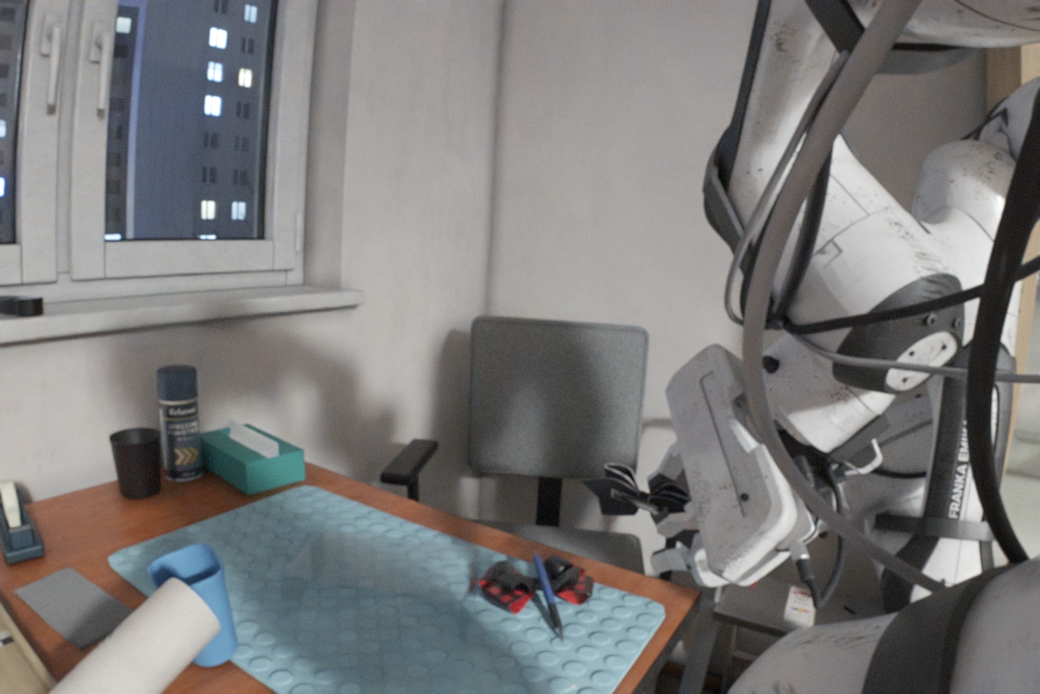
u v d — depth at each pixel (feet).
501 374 4.891
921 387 4.041
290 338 4.008
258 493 2.993
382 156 4.465
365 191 4.381
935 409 1.506
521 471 5.035
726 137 1.168
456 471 5.845
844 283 0.996
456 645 1.928
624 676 1.824
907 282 0.934
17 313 2.447
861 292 0.973
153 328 3.154
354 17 3.986
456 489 5.883
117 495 2.762
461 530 2.792
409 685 1.712
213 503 2.820
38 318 2.466
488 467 5.058
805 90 0.965
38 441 2.647
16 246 2.689
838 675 0.422
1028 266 0.680
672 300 4.961
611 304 5.241
